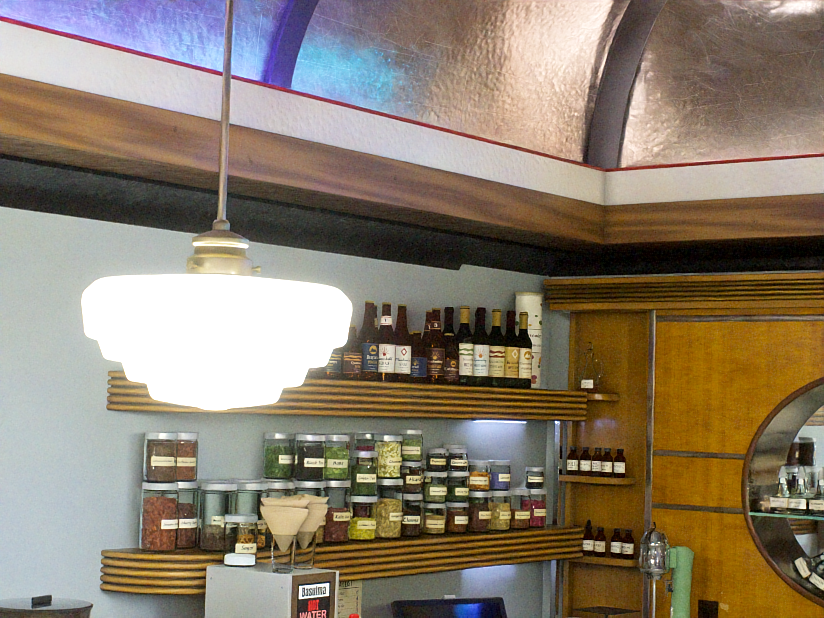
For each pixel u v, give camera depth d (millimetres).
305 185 4148
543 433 5758
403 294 5140
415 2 4427
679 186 5145
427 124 4558
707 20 4940
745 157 5097
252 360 2723
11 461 3933
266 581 3960
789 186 4919
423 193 4534
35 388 3993
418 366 4875
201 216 4378
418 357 4876
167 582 4089
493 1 4632
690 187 5121
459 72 4731
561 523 5715
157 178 4081
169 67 3792
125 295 2707
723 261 5381
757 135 5060
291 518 3939
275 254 4677
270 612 3945
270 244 4658
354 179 4300
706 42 5009
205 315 2671
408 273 5162
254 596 3980
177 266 4373
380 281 5051
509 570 5583
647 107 5254
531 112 5061
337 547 4491
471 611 4864
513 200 4882
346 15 4288
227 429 4515
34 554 3985
